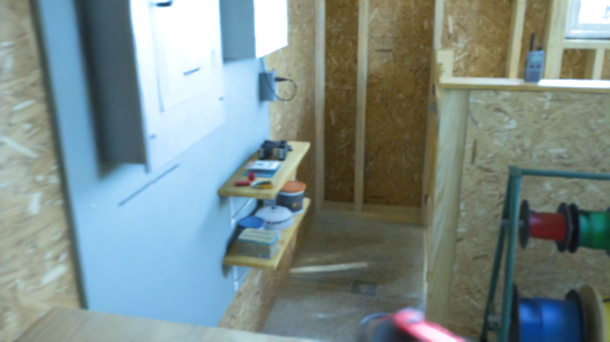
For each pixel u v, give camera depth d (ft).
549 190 6.043
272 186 5.004
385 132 10.264
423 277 8.280
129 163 3.055
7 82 2.406
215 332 2.583
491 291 6.278
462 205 6.328
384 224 10.136
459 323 6.833
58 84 2.662
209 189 4.755
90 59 2.900
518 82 5.880
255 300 6.665
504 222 5.507
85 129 2.904
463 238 6.457
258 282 6.753
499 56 9.371
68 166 2.778
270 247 5.110
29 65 2.536
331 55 10.029
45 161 2.687
